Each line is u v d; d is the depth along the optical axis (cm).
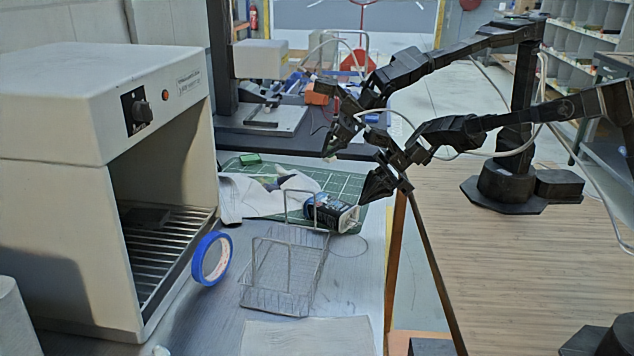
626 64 262.7
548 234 92.8
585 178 317.1
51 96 46.4
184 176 87.4
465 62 722.0
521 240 90.6
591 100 52.6
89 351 62.1
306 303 71.3
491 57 678.6
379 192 88.3
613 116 52.3
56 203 53.3
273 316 68.6
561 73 408.0
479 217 99.0
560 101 55.9
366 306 70.8
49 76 53.7
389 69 82.9
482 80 602.5
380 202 102.7
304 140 140.0
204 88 76.6
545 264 83.2
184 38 139.4
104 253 55.7
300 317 67.3
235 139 140.5
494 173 102.9
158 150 85.8
